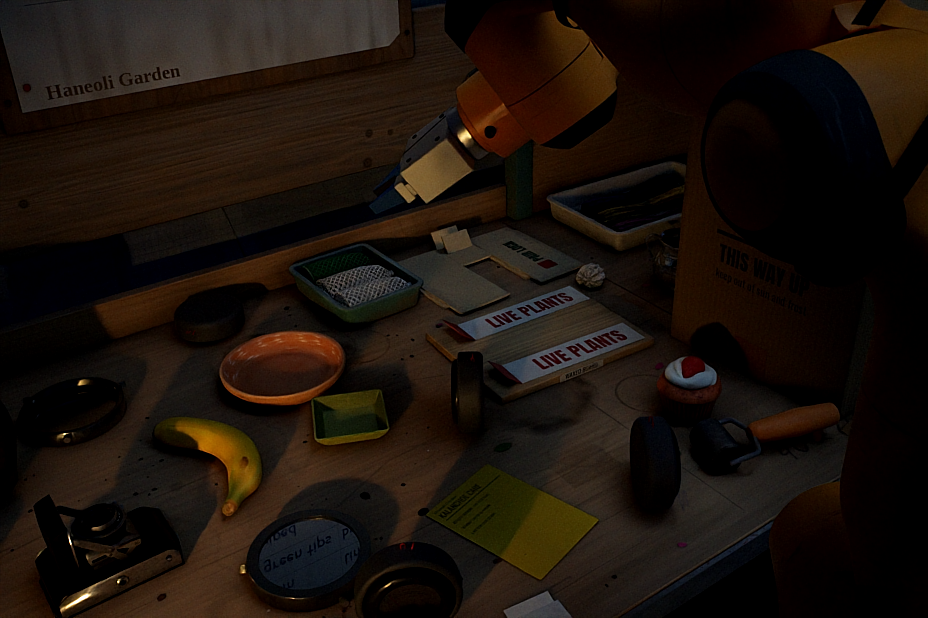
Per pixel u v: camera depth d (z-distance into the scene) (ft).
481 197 5.167
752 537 3.032
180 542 3.060
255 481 3.219
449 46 4.850
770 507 3.142
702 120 3.600
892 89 1.424
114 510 2.861
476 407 3.377
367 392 3.692
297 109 4.483
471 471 3.345
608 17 2.056
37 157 3.876
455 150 3.020
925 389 1.471
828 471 3.299
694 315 3.973
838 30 1.620
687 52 1.851
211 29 4.054
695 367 3.486
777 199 1.450
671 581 2.862
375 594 2.548
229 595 2.851
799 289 3.484
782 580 2.069
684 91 1.948
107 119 3.981
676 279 3.990
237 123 4.332
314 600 2.763
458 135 3.062
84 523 2.833
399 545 2.599
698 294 3.915
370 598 2.557
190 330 4.102
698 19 1.793
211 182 4.372
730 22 1.725
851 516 1.700
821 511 2.064
